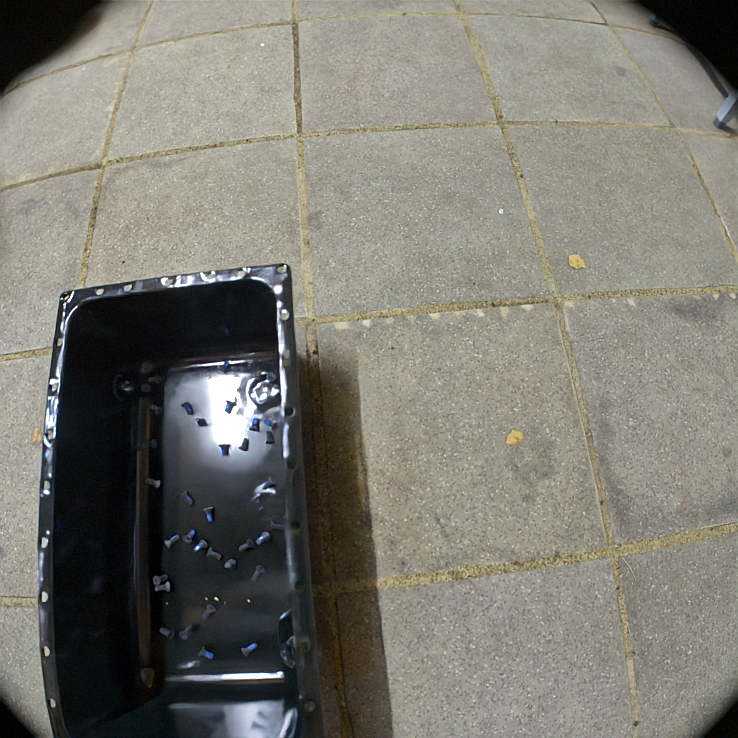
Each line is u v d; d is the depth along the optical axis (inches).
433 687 17.92
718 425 21.18
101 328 18.31
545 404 21.52
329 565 19.47
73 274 23.82
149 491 20.26
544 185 25.43
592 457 20.88
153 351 21.53
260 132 26.67
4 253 24.40
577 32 30.30
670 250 24.23
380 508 20.15
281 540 19.65
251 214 24.80
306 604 13.58
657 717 17.22
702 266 23.96
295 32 29.82
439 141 26.36
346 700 17.83
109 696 15.38
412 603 18.94
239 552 19.50
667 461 20.69
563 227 24.56
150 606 18.77
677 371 22.03
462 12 30.74
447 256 23.96
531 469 20.62
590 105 27.62
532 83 28.15
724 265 24.02
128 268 23.86
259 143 26.36
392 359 22.21
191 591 18.99
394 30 29.82
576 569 19.28
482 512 20.08
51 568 13.83
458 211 24.82
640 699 17.53
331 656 18.32
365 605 18.92
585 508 20.08
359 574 19.35
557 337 22.54
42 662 12.85
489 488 20.38
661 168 26.06
